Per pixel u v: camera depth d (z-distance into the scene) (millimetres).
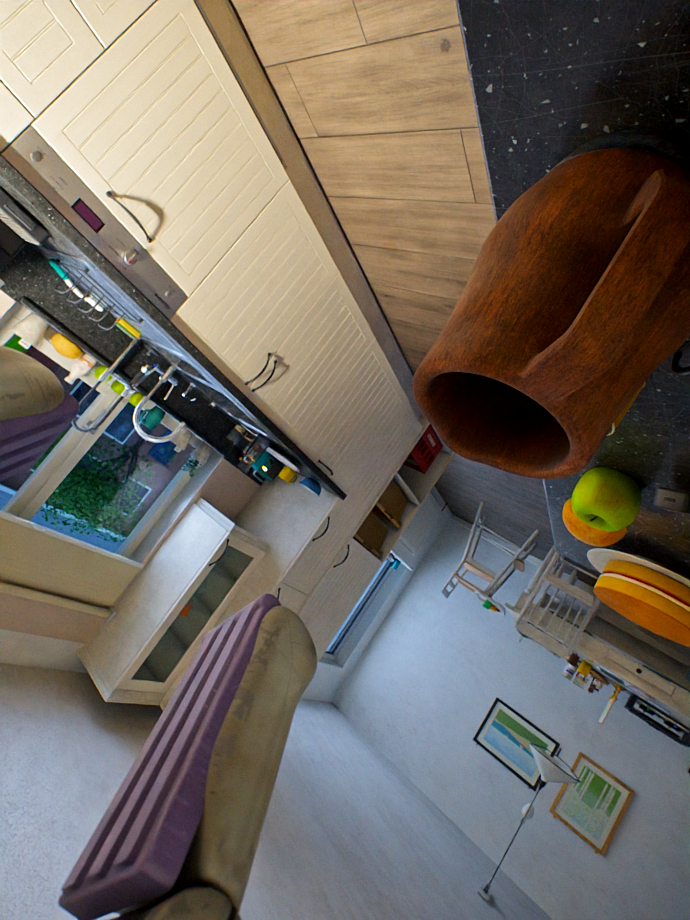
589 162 251
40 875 1482
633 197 226
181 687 64
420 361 2733
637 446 516
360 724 4965
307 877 2287
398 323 2510
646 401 445
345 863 2596
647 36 224
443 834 3844
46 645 2420
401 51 1258
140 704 2729
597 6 226
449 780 4405
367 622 5201
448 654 4928
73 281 1833
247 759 51
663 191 197
